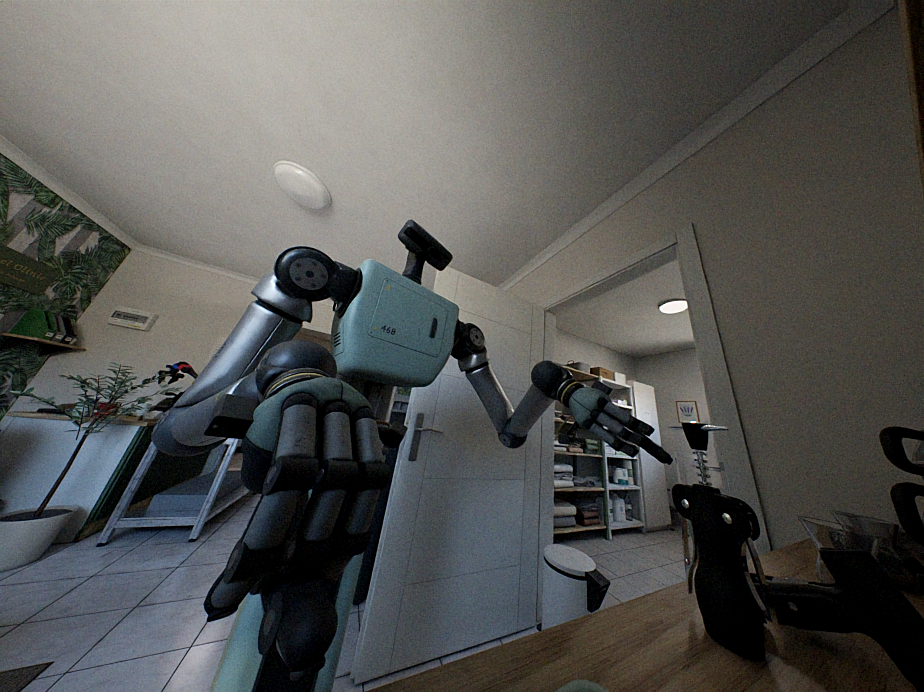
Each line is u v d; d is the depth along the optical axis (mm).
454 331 701
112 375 2592
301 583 117
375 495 148
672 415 3815
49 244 2190
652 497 3075
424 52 1083
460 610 1151
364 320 524
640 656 189
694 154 1261
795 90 969
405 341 586
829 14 869
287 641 93
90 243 2482
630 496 3146
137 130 1581
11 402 2251
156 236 2701
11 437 1488
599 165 1441
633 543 2572
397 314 578
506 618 1243
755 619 204
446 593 1140
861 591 219
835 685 186
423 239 676
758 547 749
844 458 668
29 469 1491
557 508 2427
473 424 1418
